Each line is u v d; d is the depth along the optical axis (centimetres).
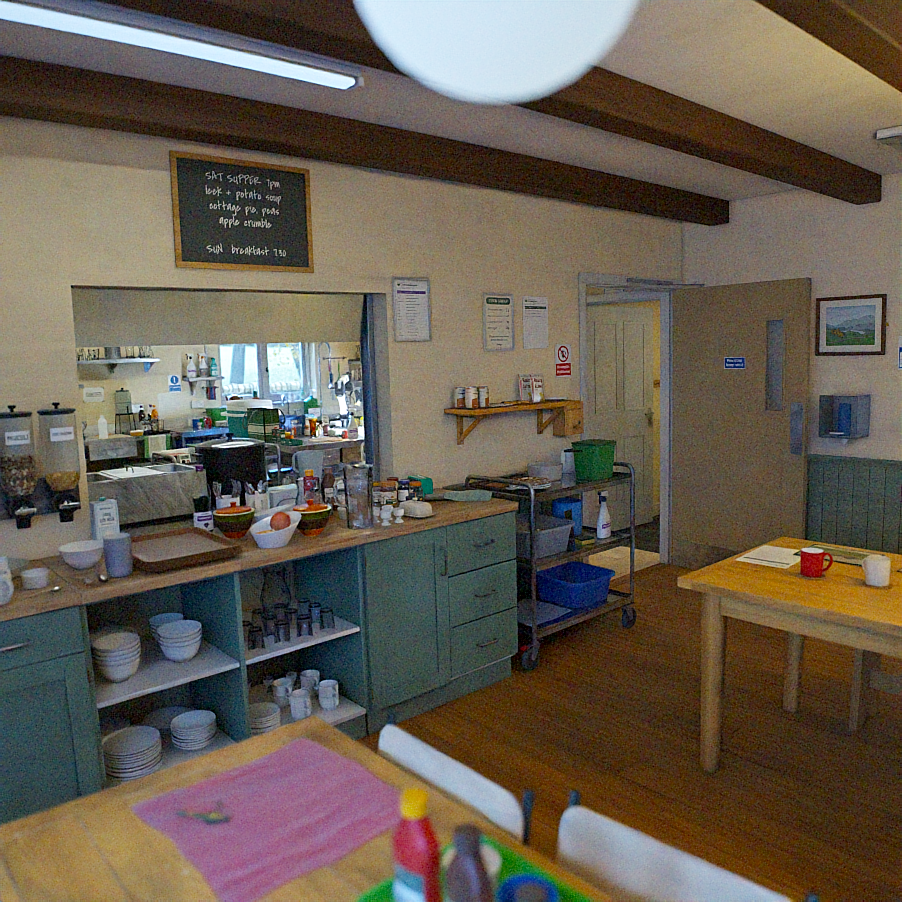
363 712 319.3
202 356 861.9
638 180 444.5
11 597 233.8
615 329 659.2
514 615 372.4
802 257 480.0
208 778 153.7
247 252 328.1
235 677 285.7
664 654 401.6
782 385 480.4
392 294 381.0
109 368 807.5
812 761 289.4
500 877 121.1
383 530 314.0
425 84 276.7
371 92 283.2
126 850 130.2
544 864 124.5
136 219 296.7
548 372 460.8
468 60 54.5
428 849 107.7
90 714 243.4
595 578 447.1
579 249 471.1
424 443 401.9
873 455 460.3
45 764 235.7
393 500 364.4
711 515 532.6
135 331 317.4
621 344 665.5
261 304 351.4
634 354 676.9
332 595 329.9
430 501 373.1
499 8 50.5
